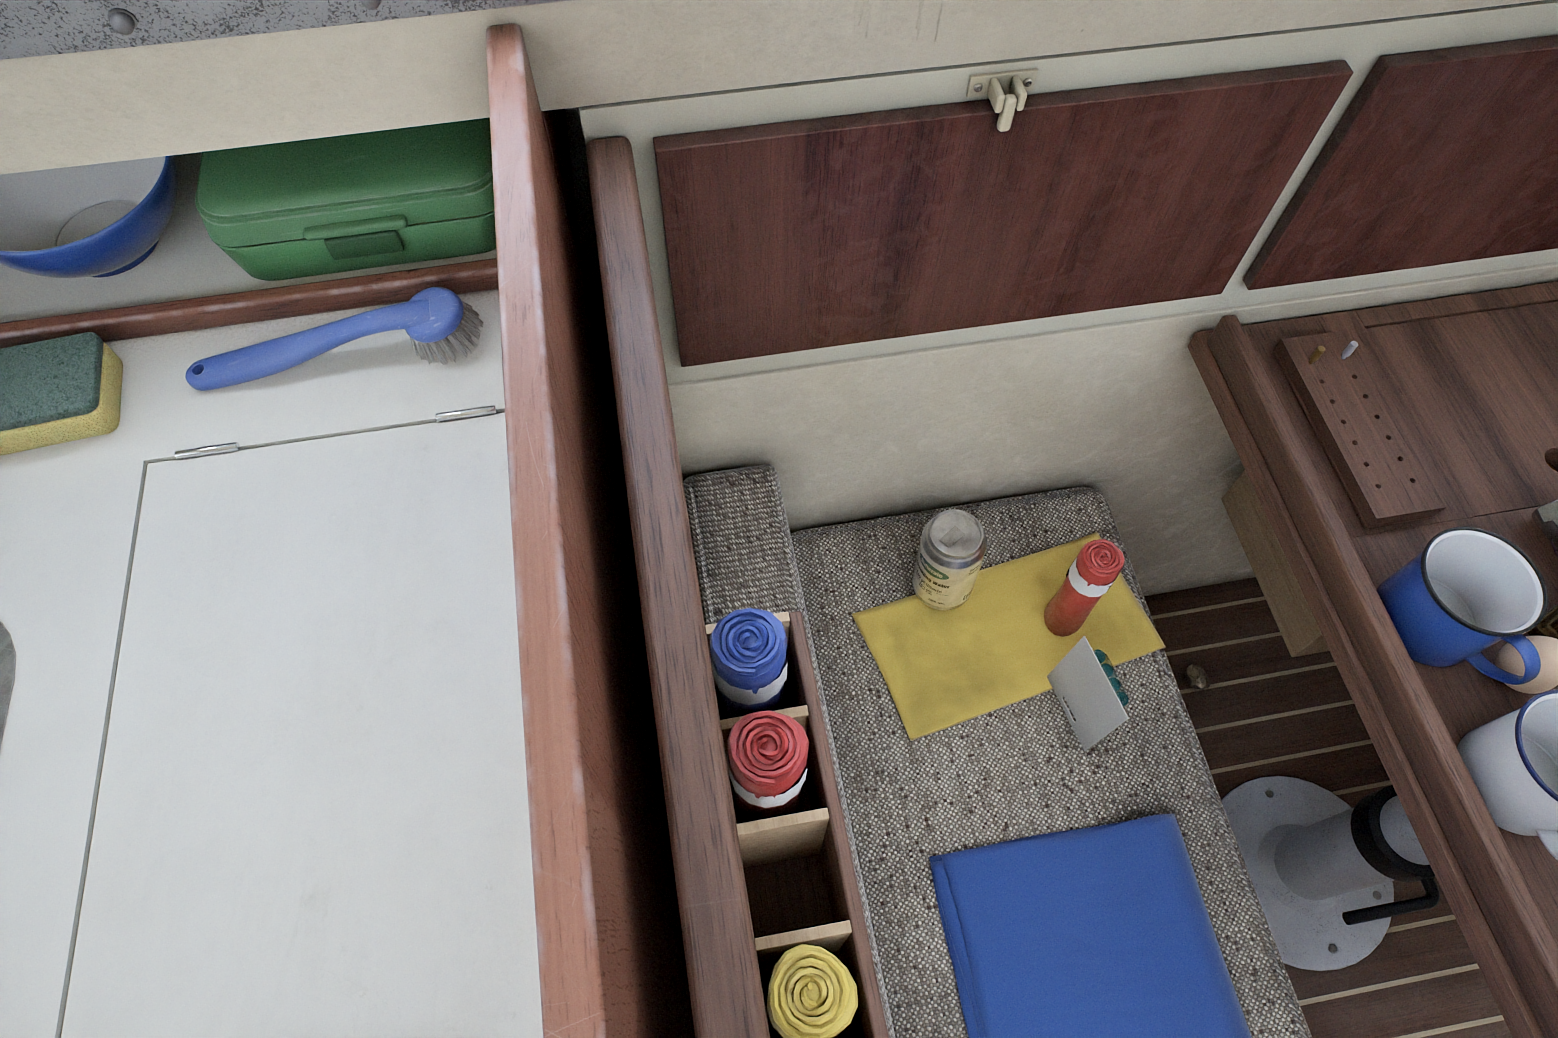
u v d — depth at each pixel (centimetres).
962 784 100.1
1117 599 109.7
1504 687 77.1
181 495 63.9
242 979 50.3
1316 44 67.4
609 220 59.3
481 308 71.5
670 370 86.5
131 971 50.4
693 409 91.5
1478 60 69.3
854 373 91.1
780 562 93.9
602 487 64.2
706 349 82.4
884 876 95.8
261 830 53.8
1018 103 64.6
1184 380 102.6
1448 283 95.5
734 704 57.4
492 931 51.5
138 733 56.3
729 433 96.1
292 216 67.2
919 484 112.1
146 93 55.0
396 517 63.2
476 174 68.1
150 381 68.2
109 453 65.4
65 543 62.1
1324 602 80.6
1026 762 101.2
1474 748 72.0
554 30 56.1
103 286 72.3
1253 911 94.5
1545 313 95.8
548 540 39.3
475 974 50.5
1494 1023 129.8
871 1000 49.2
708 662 46.2
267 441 65.9
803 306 79.8
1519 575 74.5
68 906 51.9
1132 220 77.7
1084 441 110.2
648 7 55.8
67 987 50.3
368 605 60.3
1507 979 67.1
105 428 65.4
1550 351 93.5
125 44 51.7
